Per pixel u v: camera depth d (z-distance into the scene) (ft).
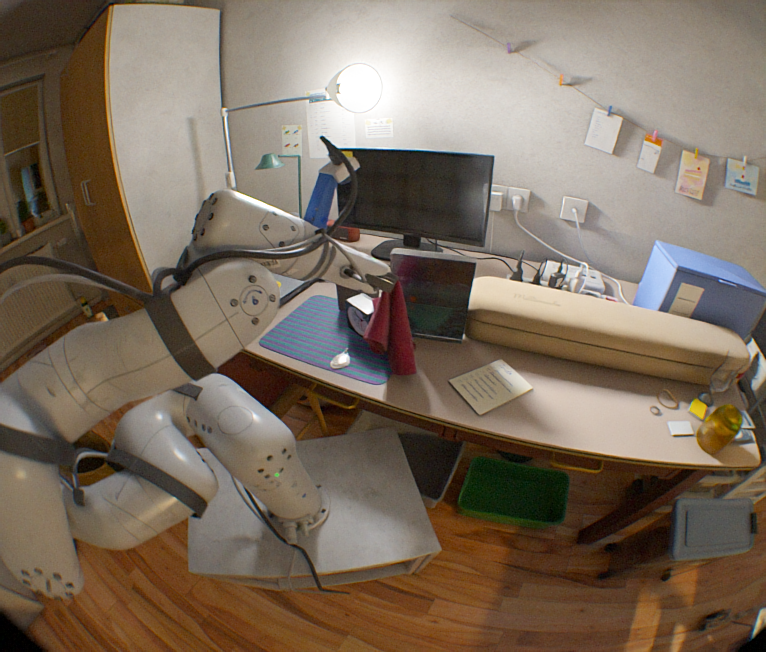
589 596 1.654
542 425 1.514
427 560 1.543
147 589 1.527
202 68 3.246
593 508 2.710
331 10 2.622
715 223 2.197
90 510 0.504
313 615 1.782
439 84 2.795
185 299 0.668
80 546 1.608
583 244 3.074
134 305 4.542
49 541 0.225
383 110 3.183
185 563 2.046
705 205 2.182
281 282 2.779
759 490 1.361
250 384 2.859
